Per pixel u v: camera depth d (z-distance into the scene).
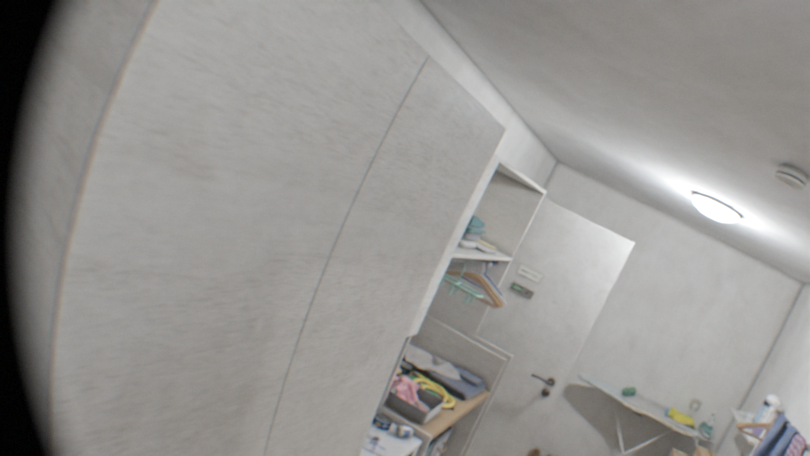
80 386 0.389
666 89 1.565
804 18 0.834
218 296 0.650
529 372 3.325
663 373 4.720
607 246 3.347
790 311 4.707
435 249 1.456
